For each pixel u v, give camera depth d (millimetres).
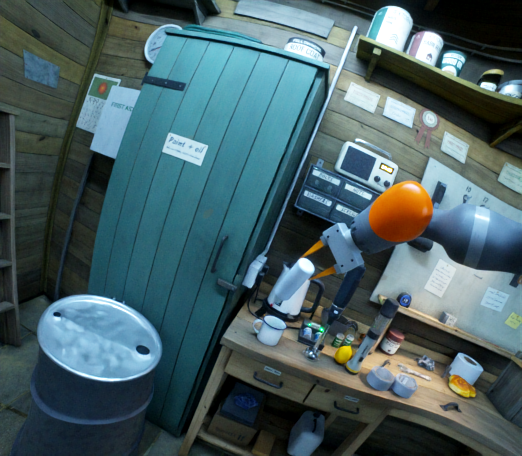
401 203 588
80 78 1434
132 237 1128
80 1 1263
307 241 1408
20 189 1370
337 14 1177
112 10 1380
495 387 1132
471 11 1072
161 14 1334
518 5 1049
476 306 1263
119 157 1085
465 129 1160
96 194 1589
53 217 1688
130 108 1323
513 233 462
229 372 1028
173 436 1320
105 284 1201
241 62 939
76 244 1684
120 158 1085
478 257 491
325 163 1333
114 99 1332
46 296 1860
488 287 1233
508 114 1002
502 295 1223
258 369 1003
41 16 1157
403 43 1016
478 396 1121
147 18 1352
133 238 1128
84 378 710
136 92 1304
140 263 1141
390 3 1121
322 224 1382
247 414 1275
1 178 1163
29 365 1302
